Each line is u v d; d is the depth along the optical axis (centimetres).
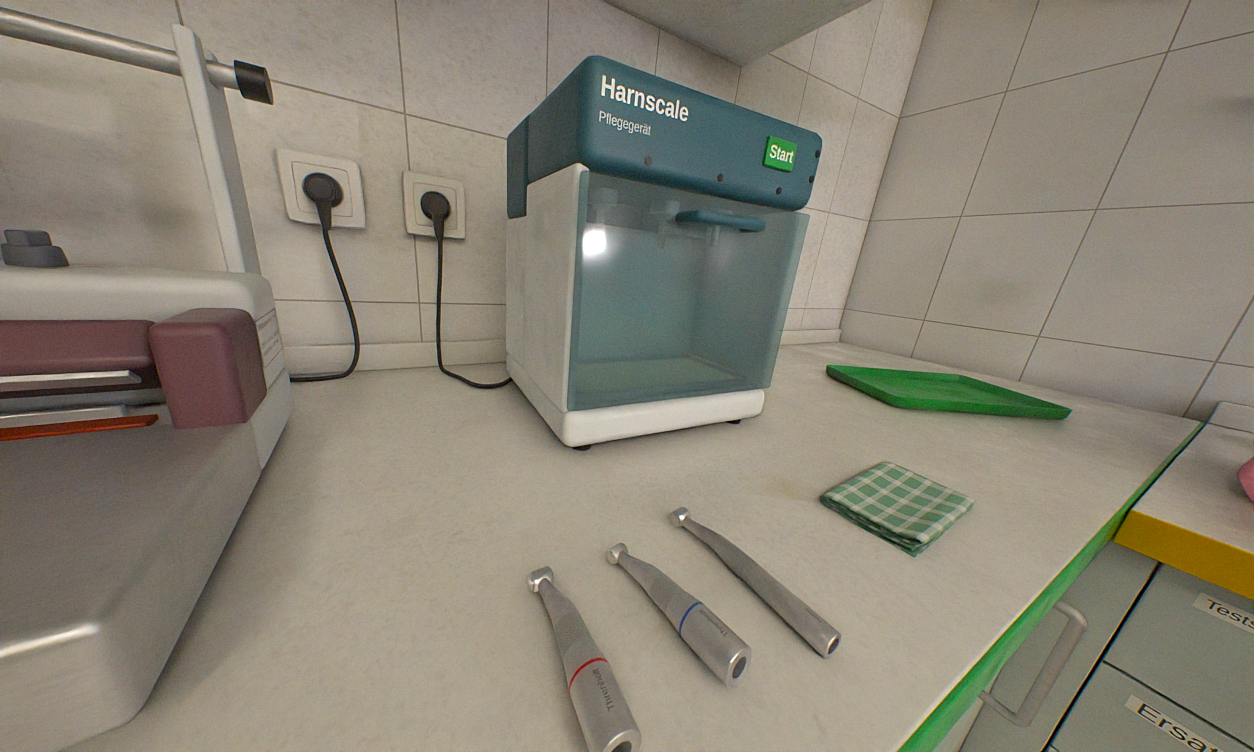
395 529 25.8
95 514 17.2
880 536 29.2
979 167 88.0
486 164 56.9
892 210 102.9
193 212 44.4
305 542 24.3
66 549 15.4
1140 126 70.0
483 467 33.8
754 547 26.9
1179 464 47.8
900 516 30.9
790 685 18.3
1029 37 80.6
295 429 37.9
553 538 26.1
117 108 39.9
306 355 51.9
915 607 23.3
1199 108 65.1
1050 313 80.3
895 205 102.2
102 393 26.9
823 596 23.4
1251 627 33.2
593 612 21.0
